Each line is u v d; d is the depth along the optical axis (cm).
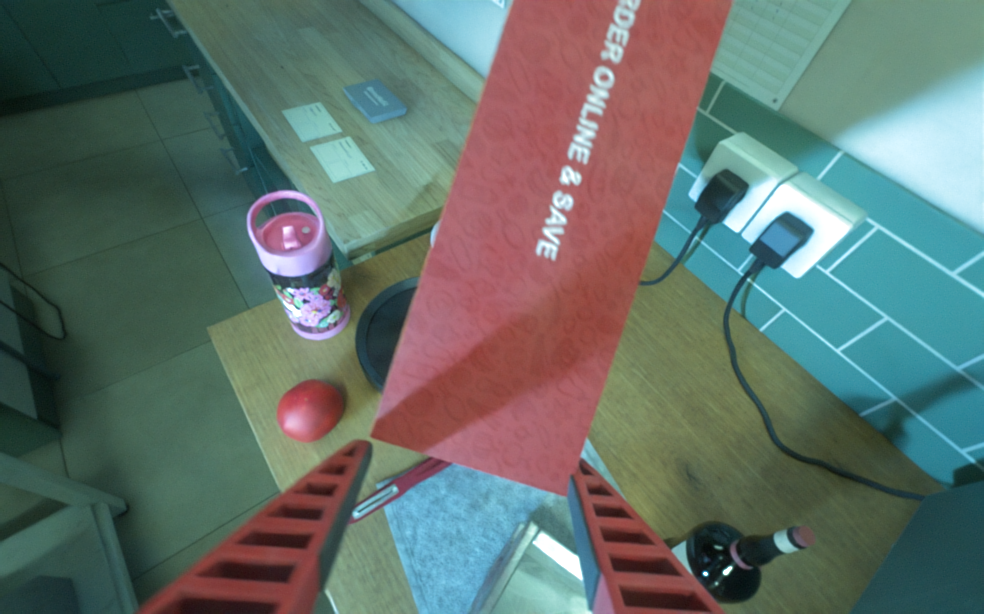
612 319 13.0
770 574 44.5
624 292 13.0
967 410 46.5
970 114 37.7
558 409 13.0
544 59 12.6
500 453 13.0
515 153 12.7
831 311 53.2
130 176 192.5
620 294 13.0
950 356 45.6
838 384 56.5
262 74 89.3
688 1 12.8
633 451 50.4
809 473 51.1
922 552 39.2
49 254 165.3
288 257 41.9
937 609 32.6
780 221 47.2
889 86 41.0
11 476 87.9
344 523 11.2
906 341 48.2
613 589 9.3
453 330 12.8
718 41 12.9
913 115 40.6
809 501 49.2
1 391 114.1
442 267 12.7
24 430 120.3
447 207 12.6
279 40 97.5
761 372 58.4
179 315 156.5
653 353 58.3
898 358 49.6
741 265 60.2
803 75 45.9
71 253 166.6
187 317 156.4
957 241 41.2
